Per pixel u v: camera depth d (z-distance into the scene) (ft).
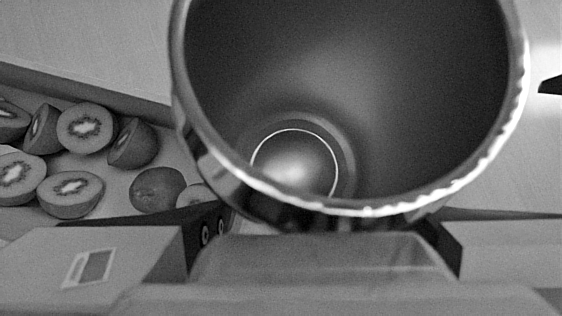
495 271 0.211
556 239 0.210
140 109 0.928
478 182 1.044
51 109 1.070
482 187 1.041
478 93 0.226
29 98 1.220
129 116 1.142
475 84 0.229
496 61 0.175
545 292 0.208
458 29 0.233
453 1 0.222
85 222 0.283
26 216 0.968
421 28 0.266
